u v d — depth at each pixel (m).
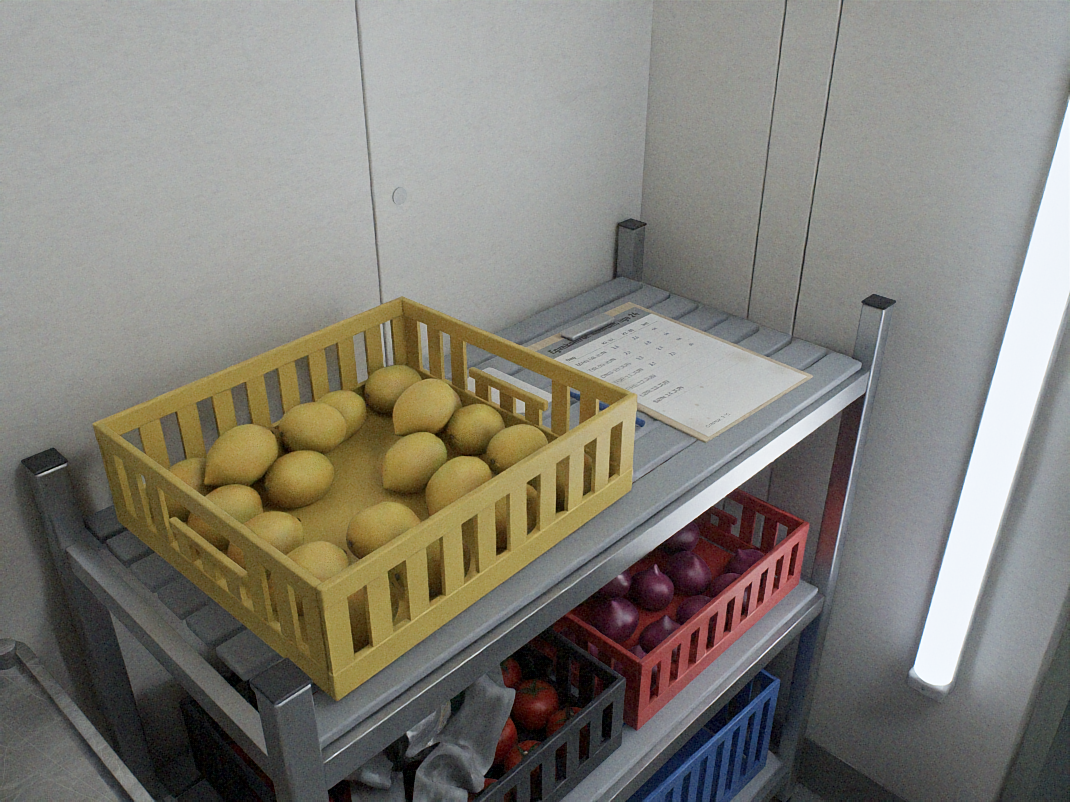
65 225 0.938
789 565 1.517
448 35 1.188
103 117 0.928
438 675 0.860
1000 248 1.219
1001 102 1.156
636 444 1.155
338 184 1.149
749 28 1.348
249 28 1.001
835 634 1.645
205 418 1.132
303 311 1.178
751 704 1.564
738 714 1.546
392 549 0.790
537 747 1.111
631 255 1.557
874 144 1.284
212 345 1.104
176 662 0.877
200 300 1.072
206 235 1.049
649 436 1.170
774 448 1.194
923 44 1.194
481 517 0.869
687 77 1.447
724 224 1.497
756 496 1.655
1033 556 1.341
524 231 1.413
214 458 0.977
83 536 1.025
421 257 1.286
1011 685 1.440
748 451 1.163
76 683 1.134
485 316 1.418
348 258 1.199
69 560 1.019
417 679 0.850
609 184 1.515
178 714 1.264
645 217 1.601
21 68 0.862
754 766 1.679
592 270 1.562
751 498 1.519
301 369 1.208
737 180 1.452
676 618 1.418
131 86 0.936
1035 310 1.169
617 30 1.403
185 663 0.875
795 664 1.635
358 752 0.808
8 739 0.885
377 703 0.821
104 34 0.902
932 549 1.450
